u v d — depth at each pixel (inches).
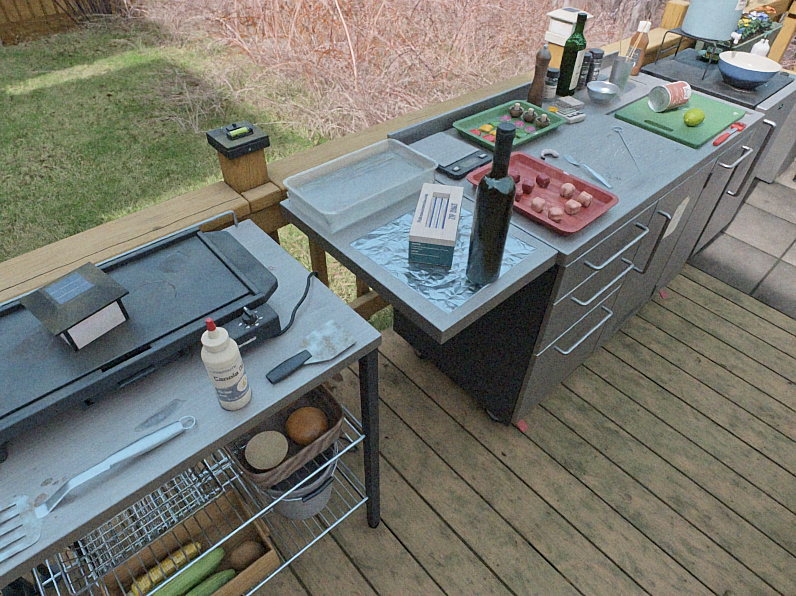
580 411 73.99
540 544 59.95
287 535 59.94
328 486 52.22
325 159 54.95
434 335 38.08
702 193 68.45
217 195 49.20
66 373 30.85
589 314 61.05
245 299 36.38
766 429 72.32
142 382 33.69
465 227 46.41
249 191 49.87
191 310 35.14
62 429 30.87
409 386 76.52
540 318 52.10
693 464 68.07
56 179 144.16
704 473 67.12
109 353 32.12
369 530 60.66
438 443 69.59
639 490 65.18
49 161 152.01
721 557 59.09
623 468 67.45
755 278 97.53
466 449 69.03
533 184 50.08
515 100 65.49
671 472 67.14
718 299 92.66
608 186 52.30
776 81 84.04
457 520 61.85
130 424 31.32
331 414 47.58
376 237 44.98
